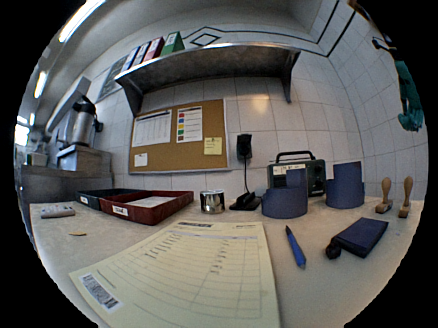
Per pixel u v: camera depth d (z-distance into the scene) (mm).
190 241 188
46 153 842
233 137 672
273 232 211
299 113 653
